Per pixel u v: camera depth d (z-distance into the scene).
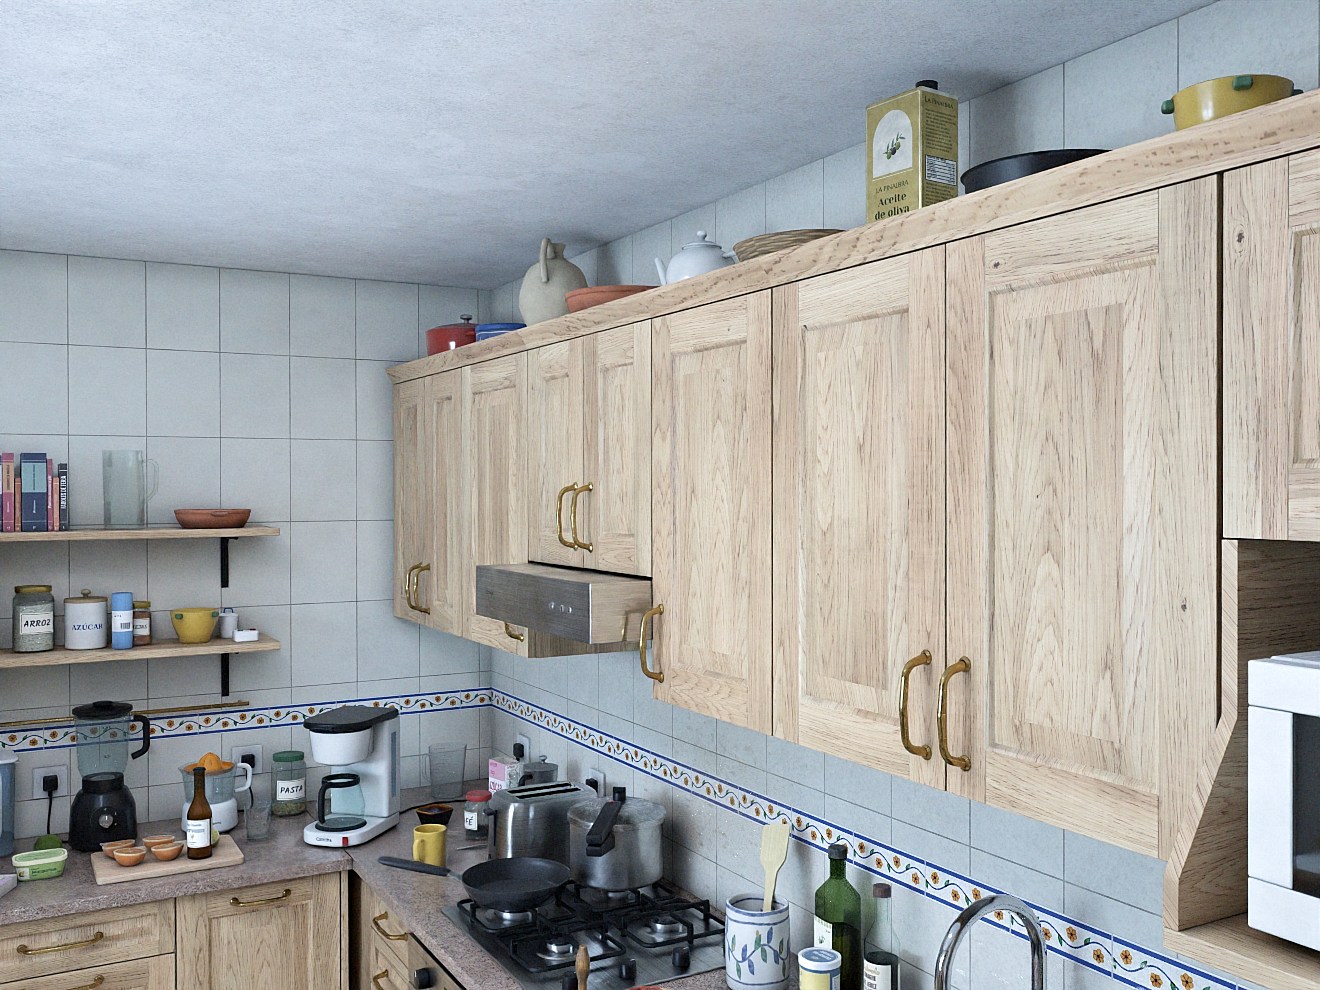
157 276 3.407
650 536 2.269
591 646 2.872
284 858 3.059
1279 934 1.103
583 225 2.944
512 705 3.749
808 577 1.843
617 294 2.554
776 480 1.904
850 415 1.741
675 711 2.853
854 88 1.933
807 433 1.844
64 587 3.294
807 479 1.845
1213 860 1.183
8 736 3.229
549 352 2.676
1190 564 1.247
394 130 2.156
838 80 1.895
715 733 2.696
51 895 2.786
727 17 1.639
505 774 3.464
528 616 2.457
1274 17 1.514
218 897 2.942
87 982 2.800
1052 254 1.407
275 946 3.010
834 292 1.771
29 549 3.252
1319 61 1.463
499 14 1.627
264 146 2.255
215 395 3.485
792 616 1.868
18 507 3.079
